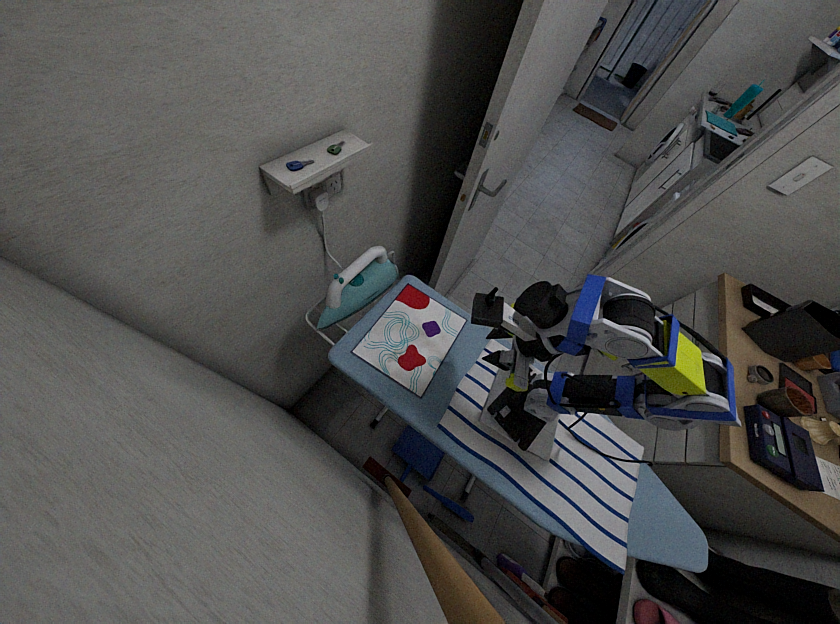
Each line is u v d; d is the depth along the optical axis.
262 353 0.842
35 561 0.082
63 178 0.303
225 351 0.694
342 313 0.704
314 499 0.346
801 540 0.786
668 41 4.927
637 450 0.702
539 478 0.618
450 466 1.370
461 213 0.933
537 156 3.167
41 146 0.278
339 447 1.308
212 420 0.328
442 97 0.839
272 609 0.133
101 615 0.082
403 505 0.405
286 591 0.153
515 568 1.089
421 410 0.638
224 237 0.506
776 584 0.726
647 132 3.297
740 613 0.750
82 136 0.296
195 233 0.458
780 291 1.189
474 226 1.273
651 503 0.645
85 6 0.253
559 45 0.738
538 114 1.031
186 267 0.479
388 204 0.951
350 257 0.948
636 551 0.588
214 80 0.361
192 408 0.313
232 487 0.215
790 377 0.929
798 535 0.779
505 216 2.477
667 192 2.103
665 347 0.328
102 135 0.308
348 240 0.872
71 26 0.253
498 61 1.009
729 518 0.912
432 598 0.339
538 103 0.926
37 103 0.261
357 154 0.552
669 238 1.288
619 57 5.039
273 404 1.061
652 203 2.206
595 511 0.609
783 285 1.169
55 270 0.341
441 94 0.825
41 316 0.237
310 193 0.602
